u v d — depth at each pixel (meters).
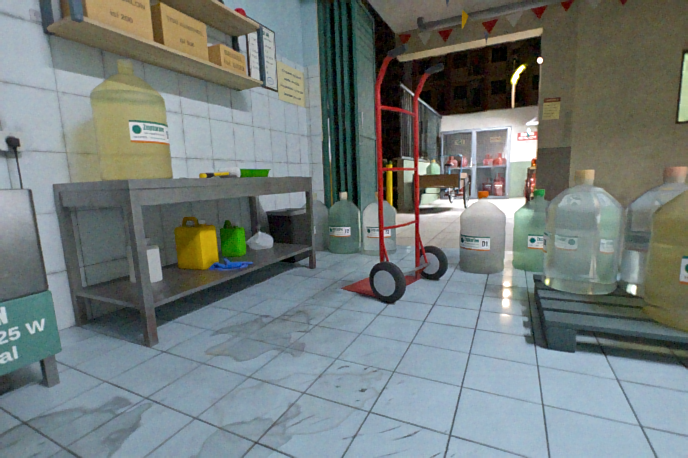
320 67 2.957
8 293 0.906
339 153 3.231
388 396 0.919
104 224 1.571
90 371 1.096
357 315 1.477
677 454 0.690
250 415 0.863
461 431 0.781
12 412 0.901
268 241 2.230
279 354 1.166
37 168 1.338
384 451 0.732
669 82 4.216
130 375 1.065
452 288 1.785
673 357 1.048
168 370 1.088
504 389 0.929
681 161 4.281
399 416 0.840
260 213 2.556
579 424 0.787
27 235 0.939
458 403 0.880
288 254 2.022
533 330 1.273
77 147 1.460
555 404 0.859
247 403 0.911
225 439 0.784
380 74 1.516
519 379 0.971
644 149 4.426
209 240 1.740
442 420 0.820
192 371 1.077
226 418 0.854
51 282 1.393
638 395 0.879
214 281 1.517
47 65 1.353
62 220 1.390
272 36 2.582
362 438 0.772
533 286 1.766
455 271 2.100
